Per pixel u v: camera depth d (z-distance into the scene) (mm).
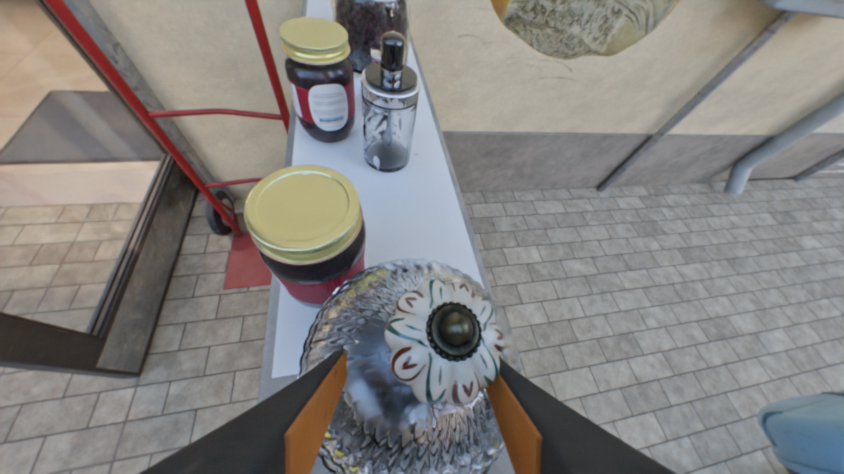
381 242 321
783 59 1193
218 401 933
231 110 774
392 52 267
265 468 51
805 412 122
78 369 733
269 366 242
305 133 398
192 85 891
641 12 95
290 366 242
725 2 947
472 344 76
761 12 999
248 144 1111
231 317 1076
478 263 328
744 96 1343
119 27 739
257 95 952
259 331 1064
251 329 1063
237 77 893
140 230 979
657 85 1199
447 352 74
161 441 860
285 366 242
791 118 1549
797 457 116
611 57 1051
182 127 1005
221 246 1221
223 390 950
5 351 588
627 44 106
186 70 852
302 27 304
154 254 1026
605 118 1314
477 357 77
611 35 102
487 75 1030
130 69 800
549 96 1155
